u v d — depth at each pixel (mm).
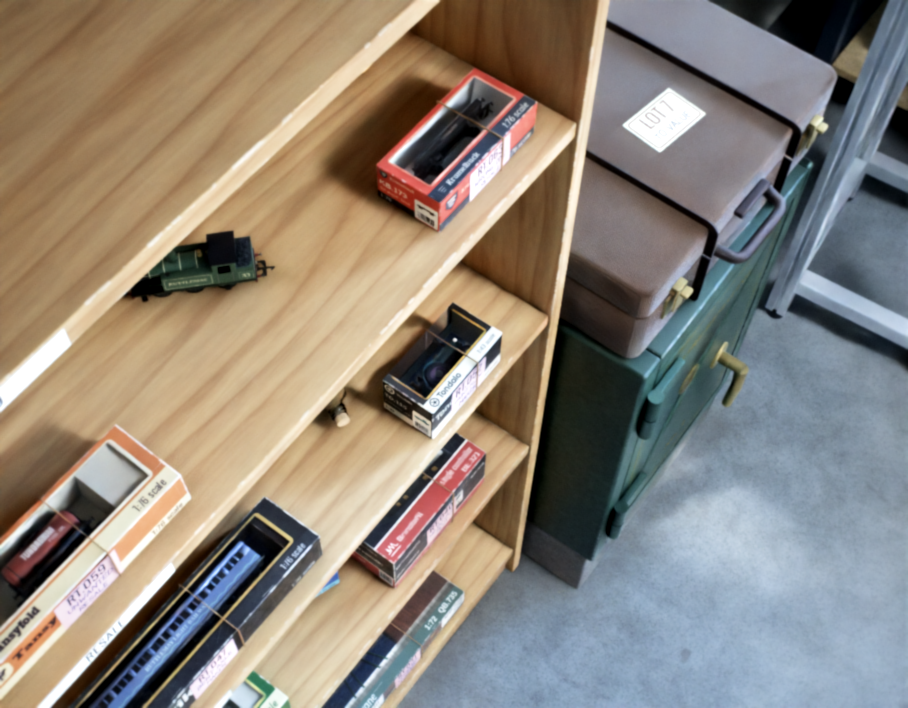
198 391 1063
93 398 1059
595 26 1107
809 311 2502
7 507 1008
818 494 2300
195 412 1053
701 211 1511
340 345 1088
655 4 1687
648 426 1677
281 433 1044
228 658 1282
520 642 2153
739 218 1609
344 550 1357
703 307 1623
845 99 2790
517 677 2122
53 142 760
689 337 1665
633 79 1617
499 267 1503
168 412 1053
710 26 1668
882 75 1897
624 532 2258
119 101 777
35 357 687
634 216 1505
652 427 1682
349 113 1221
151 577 979
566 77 1180
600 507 1902
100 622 960
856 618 2181
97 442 988
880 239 2595
